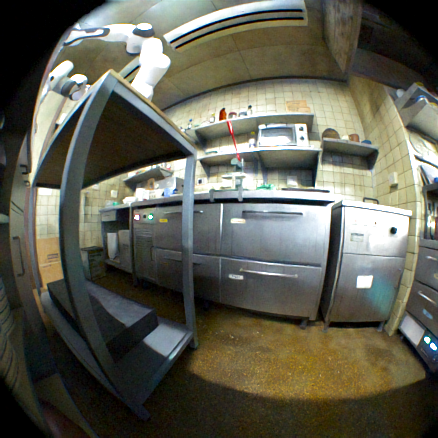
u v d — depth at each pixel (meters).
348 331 0.711
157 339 0.501
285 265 0.775
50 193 0.723
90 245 1.319
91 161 0.451
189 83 1.162
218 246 0.890
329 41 0.312
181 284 1.016
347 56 0.281
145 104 0.235
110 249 1.461
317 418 0.242
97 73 0.468
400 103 0.297
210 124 1.137
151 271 1.145
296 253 0.750
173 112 1.570
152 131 0.373
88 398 0.170
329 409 0.264
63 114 0.483
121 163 0.571
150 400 0.300
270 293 0.814
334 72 0.734
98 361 0.162
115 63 0.477
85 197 1.181
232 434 0.223
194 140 1.416
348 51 0.238
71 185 0.135
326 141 0.918
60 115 0.476
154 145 0.470
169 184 1.208
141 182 1.829
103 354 0.177
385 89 0.346
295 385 0.421
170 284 1.054
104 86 0.110
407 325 0.427
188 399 0.351
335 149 0.998
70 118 0.137
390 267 0.571
